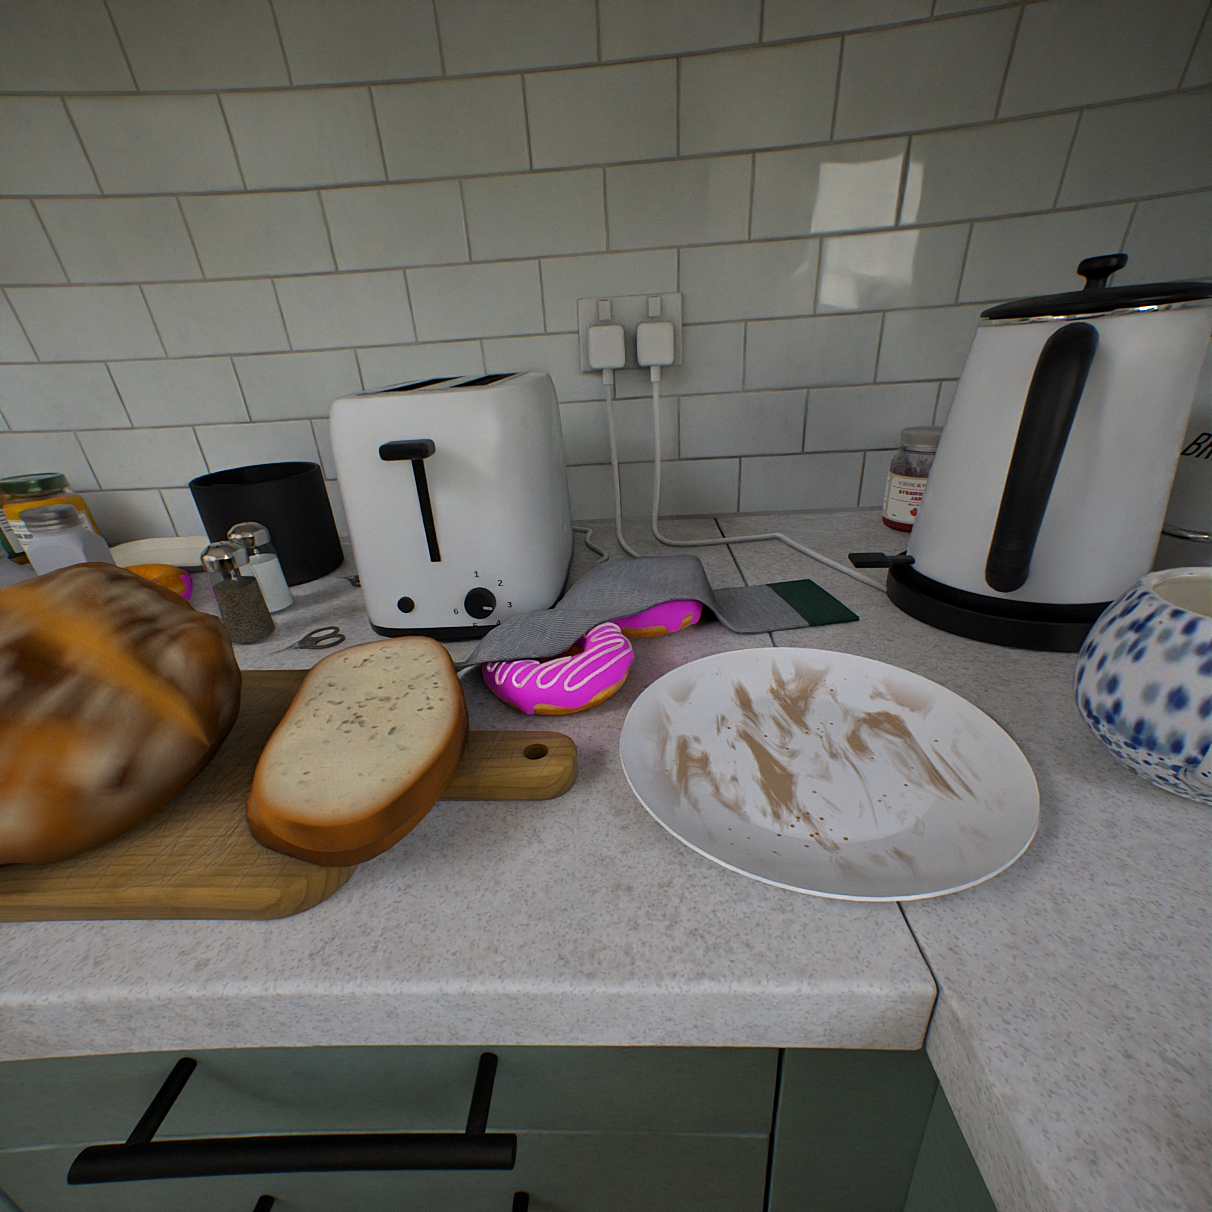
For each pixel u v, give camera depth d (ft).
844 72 1.862
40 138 2.023
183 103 1.960
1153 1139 0.578
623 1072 1.011
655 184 1.995
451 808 1.020
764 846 0.863
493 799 1.023
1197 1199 0.545
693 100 1.899
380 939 0.799
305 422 2.381
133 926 0.846
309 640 1.645
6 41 1.928
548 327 2.198
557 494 1.734
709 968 0.736
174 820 0.948
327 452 2.431
